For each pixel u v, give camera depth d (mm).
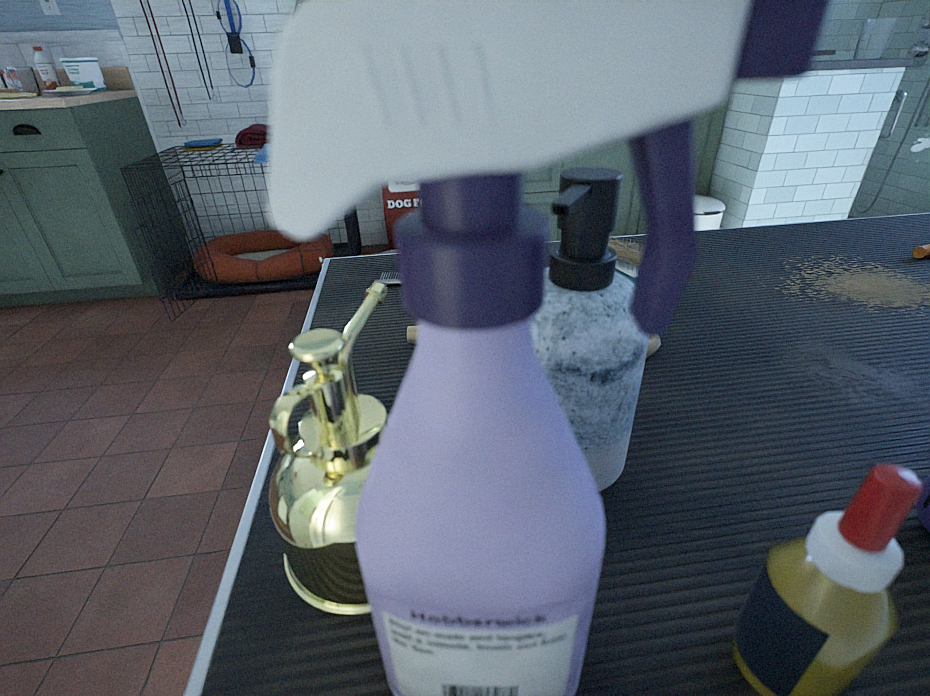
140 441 1511
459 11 73
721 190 2424
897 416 321
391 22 74
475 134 82
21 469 1420
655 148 87
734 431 313
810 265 544
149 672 937
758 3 75
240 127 2596
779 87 1997
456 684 158
